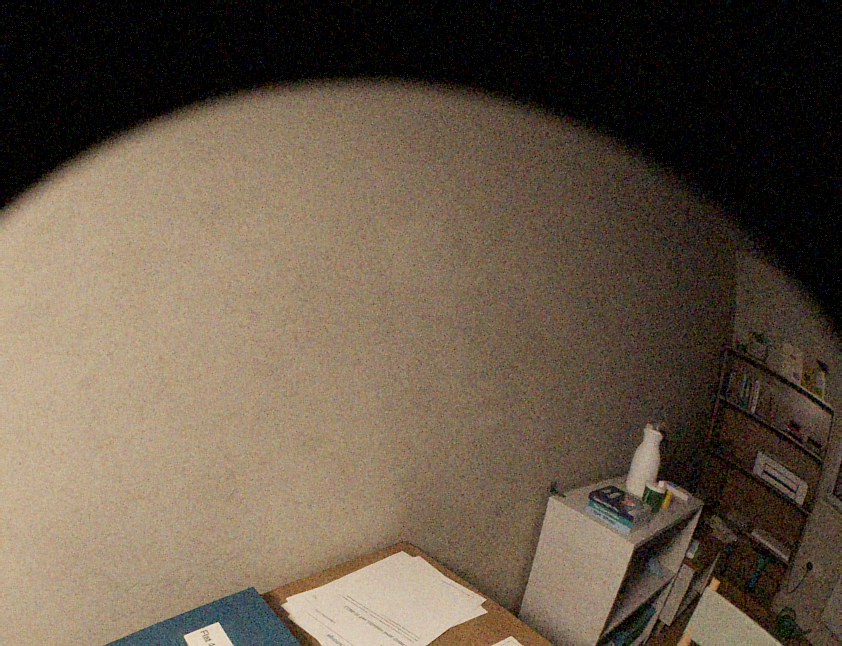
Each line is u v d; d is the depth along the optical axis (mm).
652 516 1238
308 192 433
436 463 950
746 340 1577
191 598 782
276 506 783
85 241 317
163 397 549
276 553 843
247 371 600
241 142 308
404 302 662
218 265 460
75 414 480
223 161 326
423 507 1007
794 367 1256
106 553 632
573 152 497
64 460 508
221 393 599
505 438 1032
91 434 513
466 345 796
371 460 846
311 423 723
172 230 382
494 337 819
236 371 590
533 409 1029
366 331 665
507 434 1028
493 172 514
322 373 674
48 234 269
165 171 295
